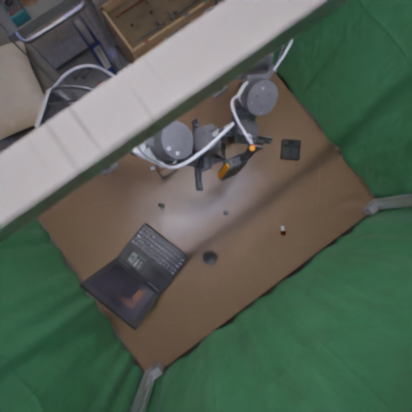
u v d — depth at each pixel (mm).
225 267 840
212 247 844
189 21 1564
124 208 853
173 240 846
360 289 548
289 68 833
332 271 695
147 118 105
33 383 474
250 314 779
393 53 532
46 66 1841
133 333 822
